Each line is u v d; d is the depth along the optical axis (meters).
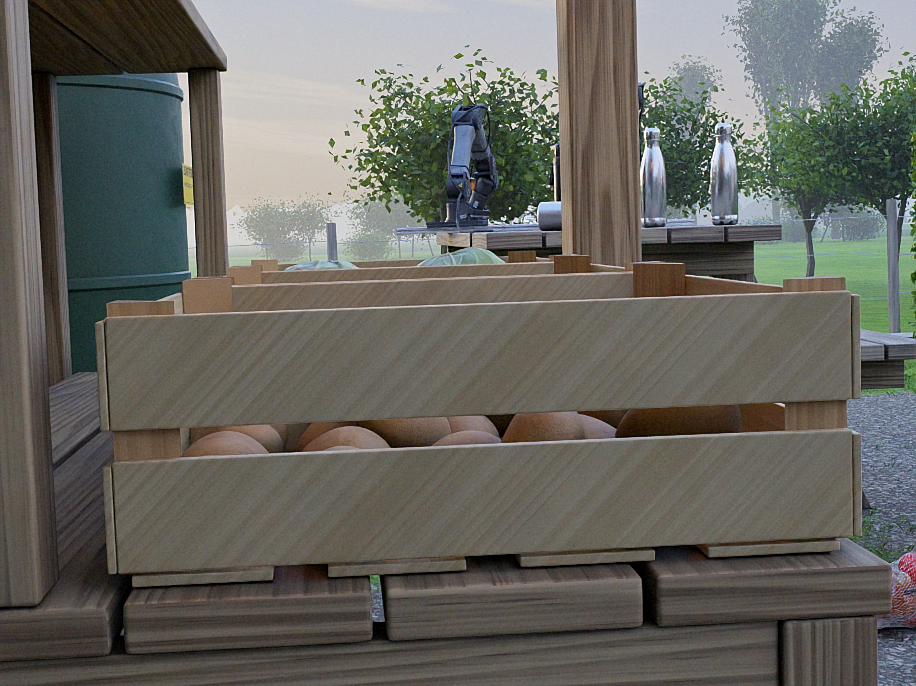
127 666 0.617
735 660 0.641
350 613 0.619
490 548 0.642
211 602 0.613
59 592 0.636
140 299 2.002
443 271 1.340
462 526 0.640
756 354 0.646
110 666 0.617
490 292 0.978
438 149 16.202
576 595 0.627
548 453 0.641
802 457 0.651
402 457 0.635
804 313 0.646
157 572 0.637
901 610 2.504
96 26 1.308
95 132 1.926
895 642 2.489
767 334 0.645
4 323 0.596
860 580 0.637
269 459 0.630
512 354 0.636
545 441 0.646
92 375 1.657
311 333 0.628
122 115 1.960
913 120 20.864
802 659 0.638
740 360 0.645
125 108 1.965
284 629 0.617
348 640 0.620
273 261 1.682
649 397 0.643
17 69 0.602
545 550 0.644
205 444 0.747
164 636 0.612
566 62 1.767
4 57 0.588
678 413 0.710
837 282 0.654
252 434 0.811
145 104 2.002
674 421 0.712
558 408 0.640
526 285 0.980
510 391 0.637
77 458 1.030
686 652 0.638
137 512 0.627
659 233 3.311
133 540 0.628
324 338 0.628
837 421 0.659
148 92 2.009
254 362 0.626
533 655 0.632
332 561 0.636
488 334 0.634
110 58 1.540
